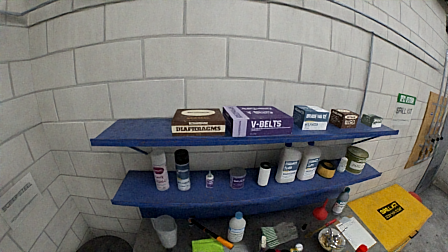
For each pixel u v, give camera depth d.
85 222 1.112
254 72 0.794
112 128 0.683
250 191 0.783
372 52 0.753
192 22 0.685
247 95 0.836
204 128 0.617
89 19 0.616
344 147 1.031
